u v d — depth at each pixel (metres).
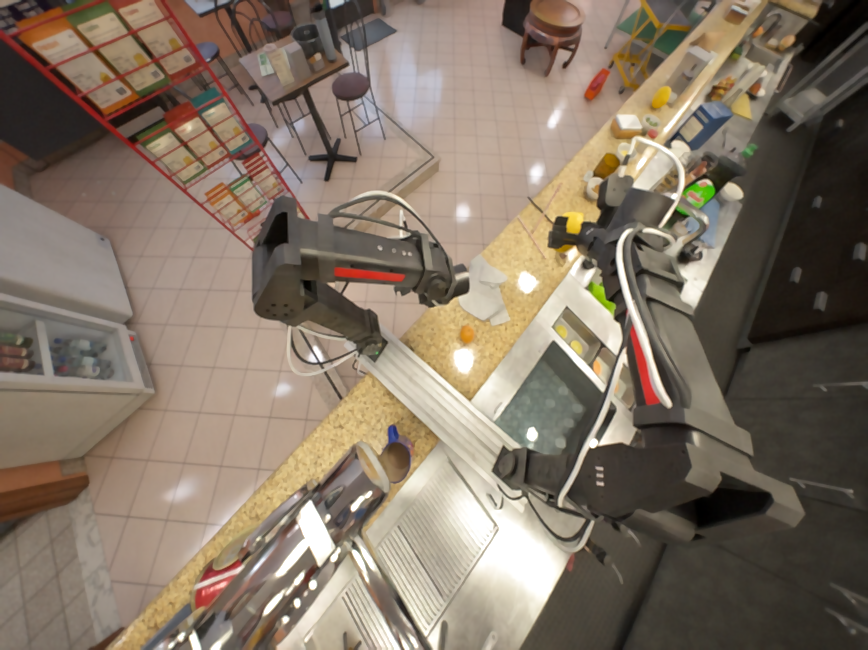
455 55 3.174
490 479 0.525
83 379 1.159
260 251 0.251
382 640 0.503
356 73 1.975
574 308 0.776
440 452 0.632
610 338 0.742
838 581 0.737
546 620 1.165
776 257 1.812
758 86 1.370
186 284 1.792
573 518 0.581
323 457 0.571
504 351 0.667
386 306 1.896
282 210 0.221
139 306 1.725
